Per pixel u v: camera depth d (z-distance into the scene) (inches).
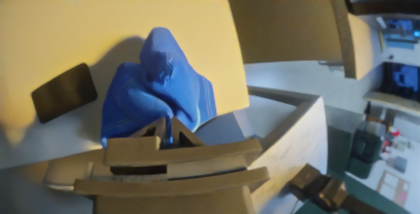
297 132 14.39
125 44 9.70
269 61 19.68
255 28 20.05
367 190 23.61
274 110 49.62
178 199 2.57
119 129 9.22
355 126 31.91
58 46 8.39
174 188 2.59
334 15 8.11
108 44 9.41
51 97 8.62
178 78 5.20
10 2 5.36
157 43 6.53
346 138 33.44
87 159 12.00
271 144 14.12
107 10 8.86
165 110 5.54
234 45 11.45
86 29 8.76
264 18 17.47
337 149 38.10
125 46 9.72
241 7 21.07
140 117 6.00
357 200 6.80
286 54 16.18
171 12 9.96
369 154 26.39
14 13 6.03
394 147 33.94
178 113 5.94
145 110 5.75
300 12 11.76
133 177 3.01
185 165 3.01
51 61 8.44
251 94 29.20
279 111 50.30
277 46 17.21
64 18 8.05
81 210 40.23
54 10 7.60
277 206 16.54
